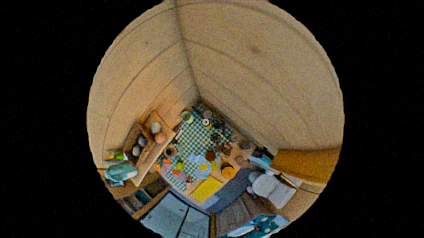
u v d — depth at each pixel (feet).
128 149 0.998
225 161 2.383
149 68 0.765
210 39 0.626
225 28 0.441
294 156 0.955
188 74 1.476
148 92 0.998
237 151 2.447
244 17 0.276
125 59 0.399
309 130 0.586
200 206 4.265
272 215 1.890
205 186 2.175
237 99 1.264
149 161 1.133
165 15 0.316
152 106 1.240
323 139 0.419
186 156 2.385
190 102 2.313
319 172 0.322
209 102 2.323
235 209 3.455
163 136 1.141
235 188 4.720
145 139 1.063
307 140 0.679
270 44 0.362
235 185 4.771
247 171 4.985
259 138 1.860
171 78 1.210
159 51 0.704
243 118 1.652
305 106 0.488
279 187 3.232
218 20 0.388
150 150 1.120
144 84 0.855
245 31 0.385
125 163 0.867
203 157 2.385
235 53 0.628
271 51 0.403
